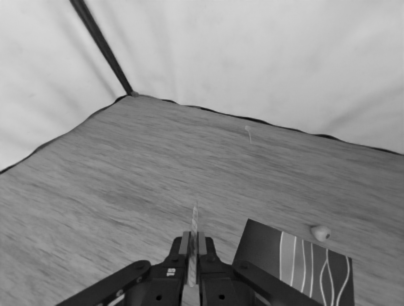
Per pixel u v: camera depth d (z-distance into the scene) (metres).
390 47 0.317
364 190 0.459
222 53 0.442
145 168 0.491
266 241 0.365
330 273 0.329
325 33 0.331
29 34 0.398
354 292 0.311
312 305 0.054
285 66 0.425
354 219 0.404
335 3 0.288
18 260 0.332
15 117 0.447
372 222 0.400
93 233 0.369
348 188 0.462
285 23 0.339
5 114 0.427
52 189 0.439
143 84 0.706
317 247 0.359
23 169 0.479
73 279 0.314
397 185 0.472
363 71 0.371
